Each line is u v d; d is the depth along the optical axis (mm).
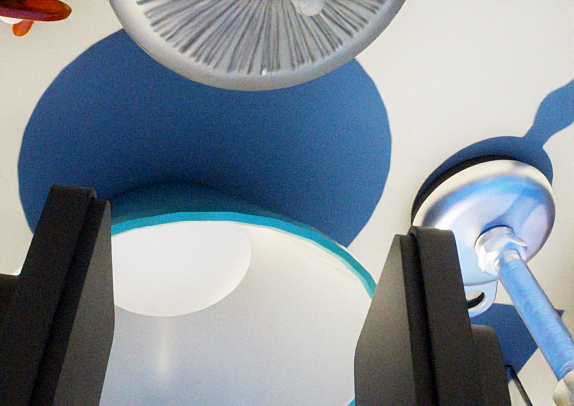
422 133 279
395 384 89
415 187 295
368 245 309
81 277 84
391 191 294
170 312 300
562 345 246
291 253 262
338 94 261
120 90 242
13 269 279
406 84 264
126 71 239
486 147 289
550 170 304
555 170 305
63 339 78
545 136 292
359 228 302
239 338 296
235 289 299
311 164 277
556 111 285
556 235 330
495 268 284
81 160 256
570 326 376
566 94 281
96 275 92
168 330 299
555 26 261
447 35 254
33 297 80
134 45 233
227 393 292
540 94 279
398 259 95
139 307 295
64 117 244
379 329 101
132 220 197
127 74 239
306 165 277
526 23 258
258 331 292
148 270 284
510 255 281
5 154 248
